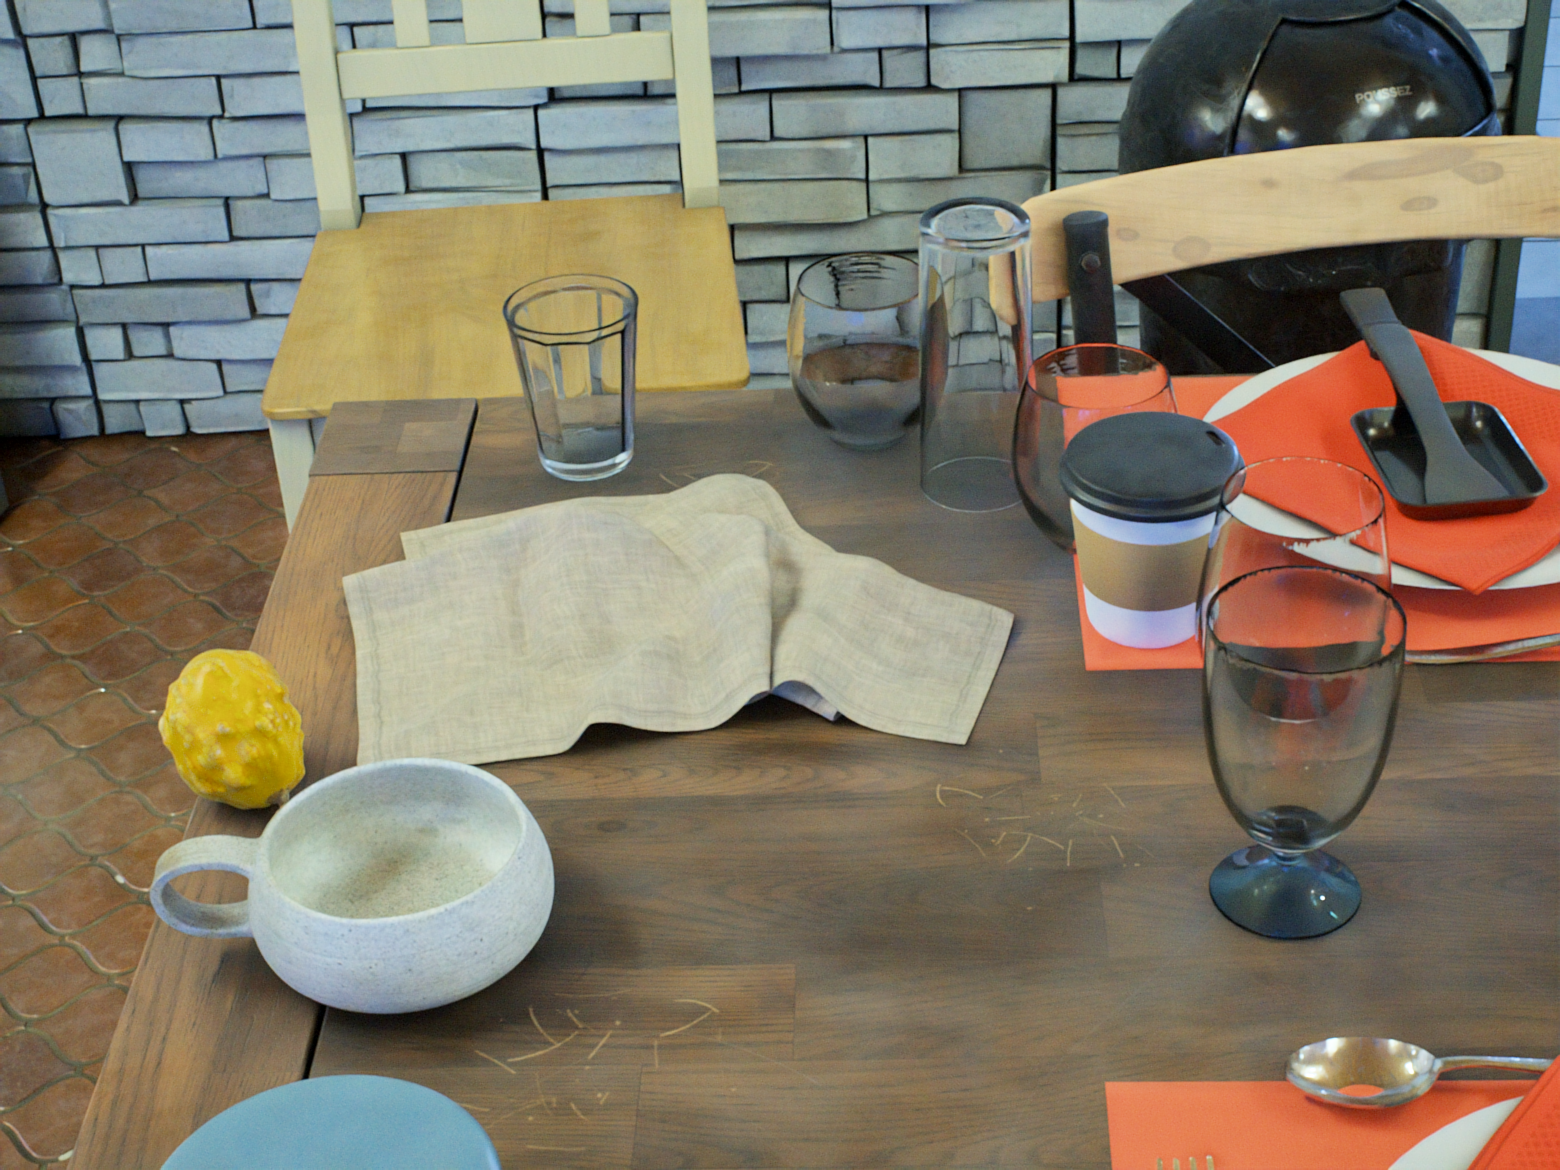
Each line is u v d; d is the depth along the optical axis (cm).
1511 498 133.9
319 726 126.4
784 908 113.1
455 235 247.2
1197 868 114.1
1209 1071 103.5
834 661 126.5
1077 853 115.4
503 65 244.3
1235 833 116.0
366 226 249.9
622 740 124.2
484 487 145.0
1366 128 238.0
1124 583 125.7
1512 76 281.4
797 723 124.7
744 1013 107.6
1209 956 109.2
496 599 132.6
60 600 280.3
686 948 111.2
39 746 257.6
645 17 278.8
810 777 121.0
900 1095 103.1
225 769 117.7
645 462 146.5
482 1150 91.5
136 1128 103.7
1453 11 276.3
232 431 310.4
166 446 308.3
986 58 281.0
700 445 147.9
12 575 285.1
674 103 285.0
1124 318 299.8
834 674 125.7
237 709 117.7
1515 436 139.2
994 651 128.7
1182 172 154.8
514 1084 104.7
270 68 282.5
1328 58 238.9
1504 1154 95.5
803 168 289.1
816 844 116.8
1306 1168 98.8
